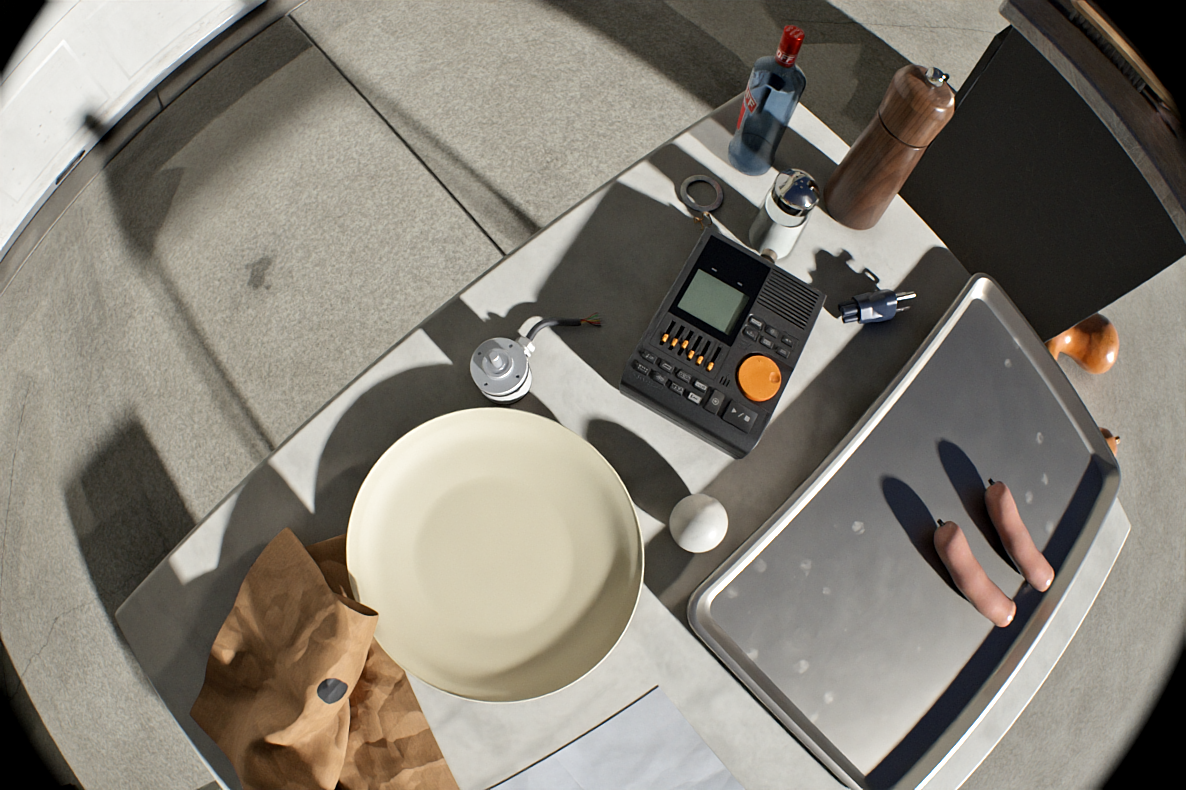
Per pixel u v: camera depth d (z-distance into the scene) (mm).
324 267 1206
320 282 1197
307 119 1318
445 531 398
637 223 460
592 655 365
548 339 437
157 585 390
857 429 400
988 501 383
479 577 390
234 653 360
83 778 866
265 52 1404
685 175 472
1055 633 366
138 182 1303
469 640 378
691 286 410
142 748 919
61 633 981
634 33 1366
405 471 402
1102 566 377
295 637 339
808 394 425
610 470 394
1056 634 365
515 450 408
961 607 378
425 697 374
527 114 1295
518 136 1279
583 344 436
